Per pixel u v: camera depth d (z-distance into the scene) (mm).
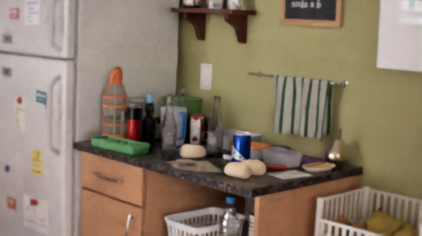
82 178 2934
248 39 3016
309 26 2782
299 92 2773
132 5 3062
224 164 2574
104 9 2962
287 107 2802
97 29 2950
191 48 3269
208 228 2553
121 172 2739
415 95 2467
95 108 2992
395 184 2544
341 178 2546
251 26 2999
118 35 3030
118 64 3048
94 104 2986
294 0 2811
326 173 2490
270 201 2304
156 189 2704
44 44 2966
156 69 3201
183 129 2858
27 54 3194
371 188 2619
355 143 2660
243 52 3040
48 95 2865
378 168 2593
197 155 2654
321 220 2370
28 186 3131
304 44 2805
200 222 2785
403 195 2523
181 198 2801
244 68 3042
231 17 2943
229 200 2481
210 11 2955
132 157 2625
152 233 2716
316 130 2720
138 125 2878
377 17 2558
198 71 3245
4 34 3209
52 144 2964
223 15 3112
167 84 3257
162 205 2735
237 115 3087
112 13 2993
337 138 2622
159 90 3228
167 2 3197
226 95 3127
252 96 3018
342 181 2579
